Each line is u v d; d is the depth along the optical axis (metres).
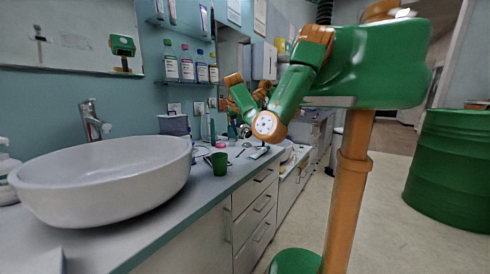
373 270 0.989
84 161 0.546
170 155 0.657
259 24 1.527
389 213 1.462
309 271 0.809
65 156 0.499
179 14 0.889
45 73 0.545
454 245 1.150
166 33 0.847
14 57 0.485
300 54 0.358
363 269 0.994
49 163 0.454
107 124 0.511
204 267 0.548
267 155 0.838
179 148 0.630
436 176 1.354
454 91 2.312
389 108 0.406
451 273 0.971
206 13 0.951
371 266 1.012
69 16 0.560
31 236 0.360
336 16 2.877
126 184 0.333
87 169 0.550
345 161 0.524
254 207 0.800
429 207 1.410
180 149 0.626
